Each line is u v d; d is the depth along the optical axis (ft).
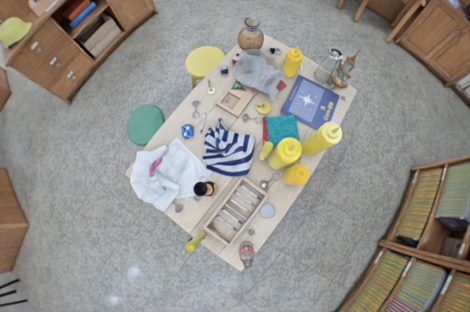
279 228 3.710
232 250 2.110
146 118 3.436
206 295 3.280
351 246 3.514
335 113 2.599
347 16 5.480
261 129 2.546
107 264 3.411
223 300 3.245
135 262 3.468
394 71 4.820
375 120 4.359
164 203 2.254
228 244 2.048
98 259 3.434
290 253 3.543
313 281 3.325
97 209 3.807
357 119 4.372
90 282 3.221
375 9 5.530
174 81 4.743
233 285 3.355
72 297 3.011
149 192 2.237
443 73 4.404
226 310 3.166
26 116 4.636
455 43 3.404
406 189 3.814
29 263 3.155
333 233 3.628
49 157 4.187
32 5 2.379
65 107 4.651
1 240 2.539
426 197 2.965
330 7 5.597
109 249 3.530
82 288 3.140
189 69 3.726
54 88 3.898
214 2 5.654
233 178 2.369
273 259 3.516
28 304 2.634
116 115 4.509
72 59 3.972
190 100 2.687
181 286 3.335
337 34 5.194
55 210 3.743
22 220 3.398
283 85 2.702
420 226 2.672
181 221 2.217
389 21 5.502
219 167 2.399
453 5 2.763
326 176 3.998
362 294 2.798
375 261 3.128
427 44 4.227
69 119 4.524
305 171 1.924
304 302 3.177
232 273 3.439
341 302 3.109
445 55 3.949
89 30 4.792
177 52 5.026
